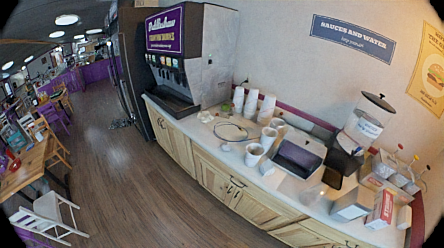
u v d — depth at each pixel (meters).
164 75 1.166
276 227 0.782
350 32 0.482
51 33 1.553
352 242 0.316
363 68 0.531
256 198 0.731
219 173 0.880
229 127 0.955
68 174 1.103
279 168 0.681
